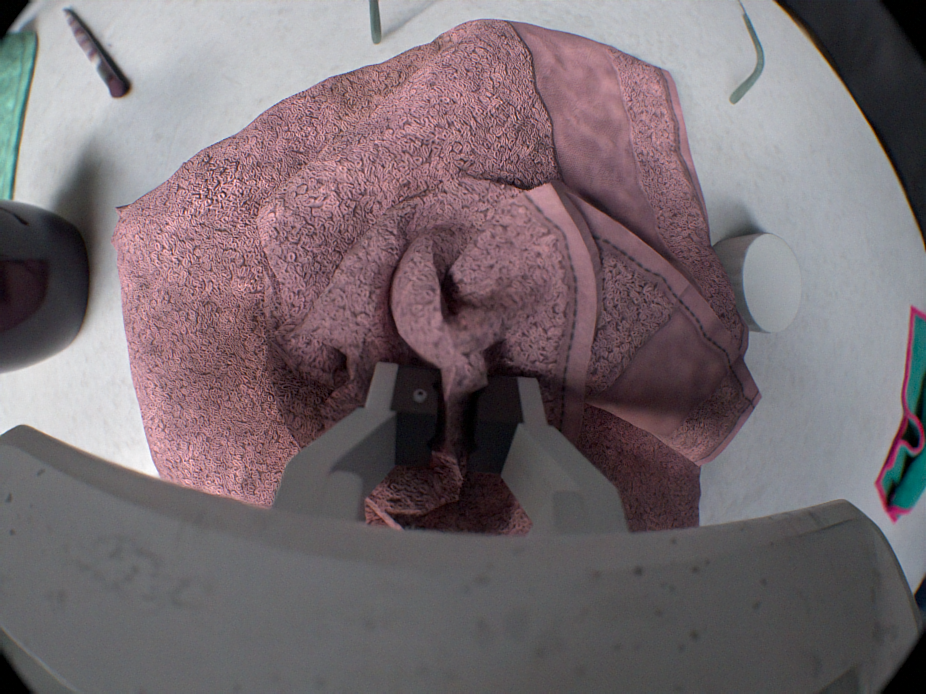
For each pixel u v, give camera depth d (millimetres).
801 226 137
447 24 120
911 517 182
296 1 114
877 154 136
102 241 119
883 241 142
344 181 93
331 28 117
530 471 80
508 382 91
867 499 164
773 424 146
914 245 146
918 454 142
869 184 138
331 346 92
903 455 156
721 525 54
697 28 124
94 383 125
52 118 107
